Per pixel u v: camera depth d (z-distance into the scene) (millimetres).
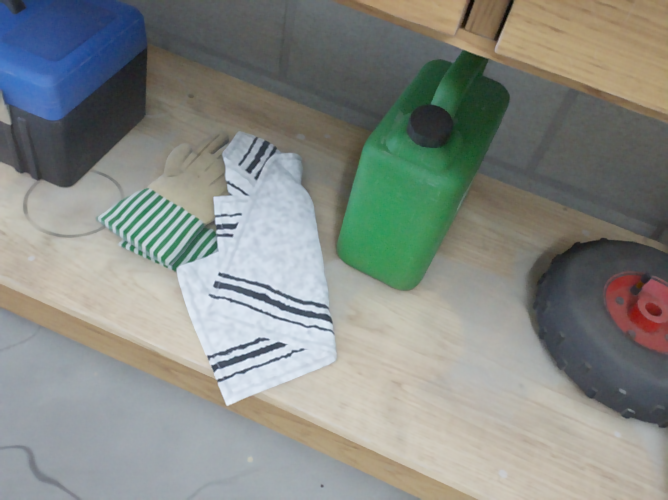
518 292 910
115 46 850
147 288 809
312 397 751
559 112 996
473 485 717
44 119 796
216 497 884
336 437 761
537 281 930
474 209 1006
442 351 824
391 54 1032
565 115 996
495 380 809
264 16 1070
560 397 810
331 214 946
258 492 897
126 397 953
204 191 887
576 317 796
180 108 1041
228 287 805
